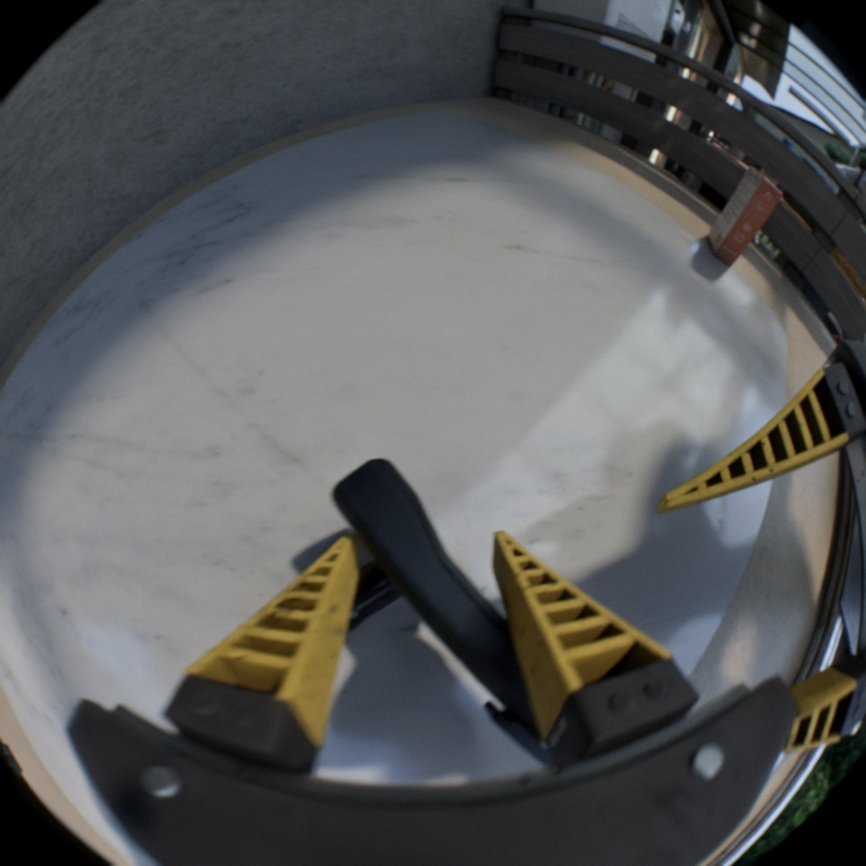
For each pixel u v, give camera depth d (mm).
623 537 161
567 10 274
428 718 121
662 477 176
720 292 267
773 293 305
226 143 366
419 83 490
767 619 132
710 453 184
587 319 222
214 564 145
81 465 157
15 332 222
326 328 207
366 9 242
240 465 168
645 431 188
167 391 185
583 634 58
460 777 105
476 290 226
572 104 493
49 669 76
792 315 292
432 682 130
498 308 220
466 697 127
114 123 161
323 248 243
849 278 240
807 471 183
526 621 69
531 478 173
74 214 221
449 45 409
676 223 324
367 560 153
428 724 120
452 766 108
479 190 294
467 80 538
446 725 120
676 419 193
